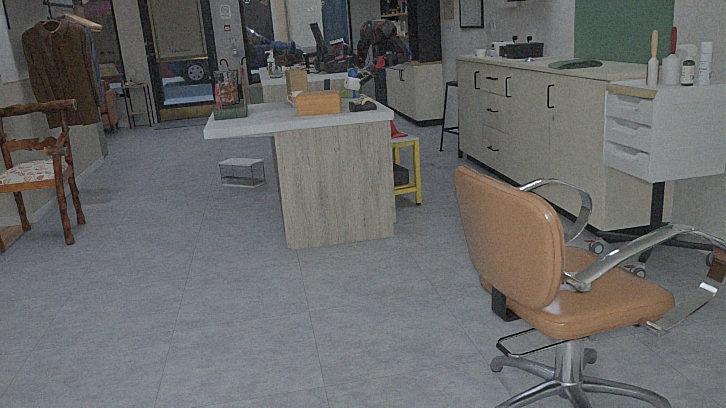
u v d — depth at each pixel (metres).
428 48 6.682
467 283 2.813
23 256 3.661
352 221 3.431
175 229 3.950
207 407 2.027
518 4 4.601
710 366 2.017
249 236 3.701
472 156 4.915
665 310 1.584
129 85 8.602
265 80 4.052
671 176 2.565
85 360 2.389
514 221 1.467
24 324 2.743
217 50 8.907
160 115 9.027
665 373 2.003
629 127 2.663
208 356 2.352
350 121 3.252
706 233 1.467
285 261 3.257
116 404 2.080
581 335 1.527
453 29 6.231
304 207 3.359
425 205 4.033
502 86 4.130
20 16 4.512
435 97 6.854
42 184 3.688
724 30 2.621
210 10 8.727
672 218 3.142
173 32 8.719
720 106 2.511
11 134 4.164
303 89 3.817
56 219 4.401
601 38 3.554
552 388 1.817
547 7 4.197
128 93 8.824
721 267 1.539
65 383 2.233
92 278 3.229
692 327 2.270
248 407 2.011
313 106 3.334
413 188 3.991
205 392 2.114
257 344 2.415
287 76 3.885
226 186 4.956
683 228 1.447
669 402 1.855
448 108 6.734
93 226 4.158
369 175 3.372
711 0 2.673
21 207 4.102
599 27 3.559
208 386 2.150
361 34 3.932
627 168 2.697
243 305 2.771
